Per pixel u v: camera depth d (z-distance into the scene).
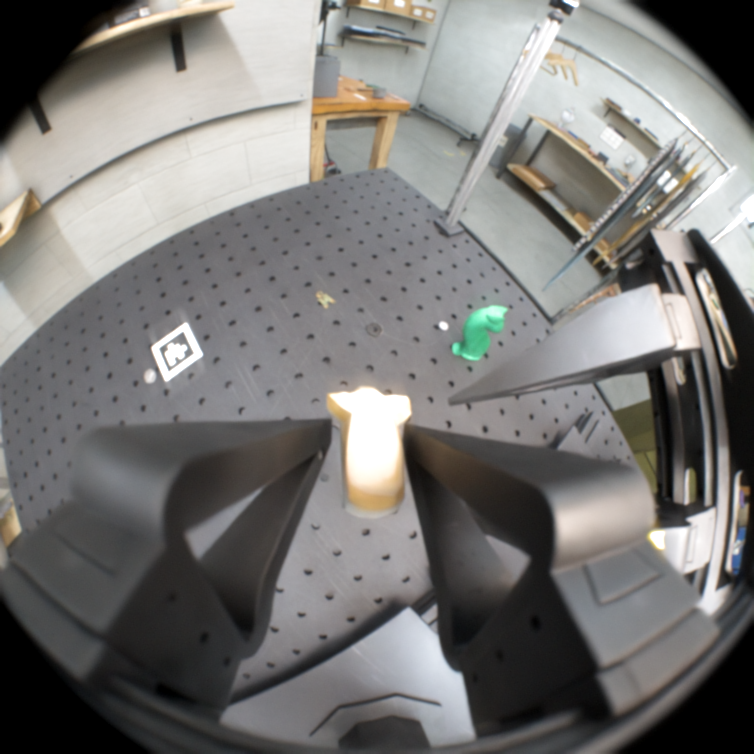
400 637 0.254
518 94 0.278
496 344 0.509
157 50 0.215
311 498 0.347
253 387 0.386
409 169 2.172
